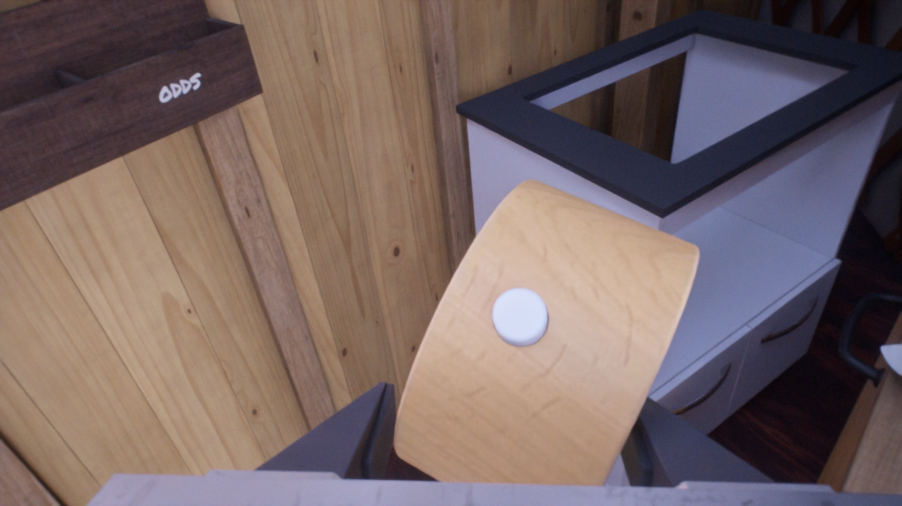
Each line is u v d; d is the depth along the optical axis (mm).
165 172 815
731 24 1310
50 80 652
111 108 637
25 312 742
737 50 1342
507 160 1100
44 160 606
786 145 924
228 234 924
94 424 865
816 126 952
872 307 1700
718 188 904
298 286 1072
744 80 1358
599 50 1269
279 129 928
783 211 1413
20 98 637
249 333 1024
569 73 1190
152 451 957
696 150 1545
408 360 1420
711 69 1414
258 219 932
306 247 1054
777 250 1399
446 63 1133
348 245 1132
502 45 1275
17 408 775
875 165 1907
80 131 622
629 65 1334
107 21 674
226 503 86
